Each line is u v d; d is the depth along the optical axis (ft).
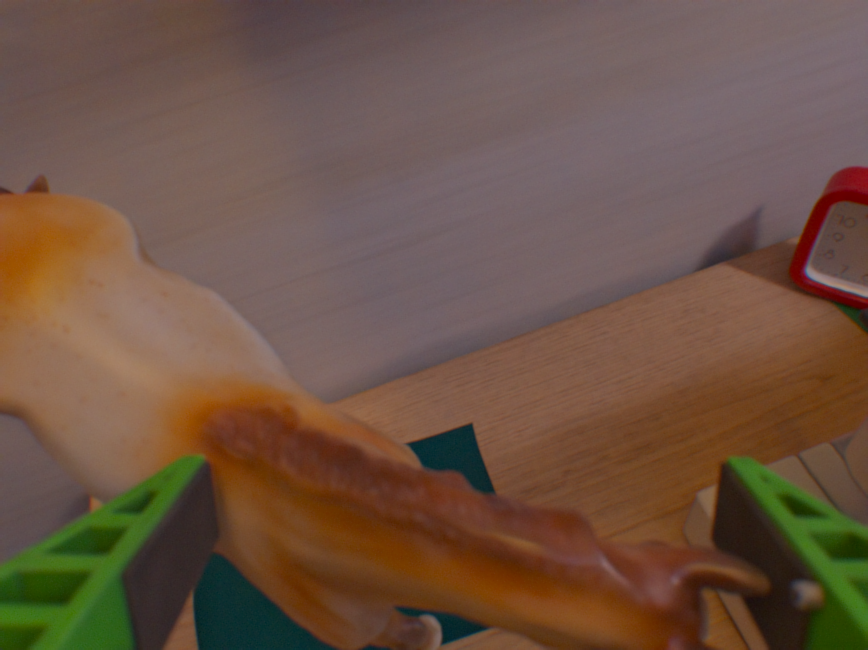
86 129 1.237
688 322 2.010
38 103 1.177
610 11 1.397
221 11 1.160
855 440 1.080
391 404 1.987
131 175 1.333
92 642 0.273
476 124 1.502
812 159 1.969
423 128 1.466
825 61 1.695
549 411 1.903
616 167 1.740
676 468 1.758
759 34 1.565
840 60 1.708
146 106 1.240
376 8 1.240
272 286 1.671
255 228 1.523
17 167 1.249
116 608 0.292
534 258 1.906
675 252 2.098
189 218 1.449
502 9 1.319
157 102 1.241
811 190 2.081
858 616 0.259
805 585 0.284
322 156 1.438
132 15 1.121
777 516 0.325
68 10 1.086
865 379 1.829
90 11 1.097
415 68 1.354
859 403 1.793
